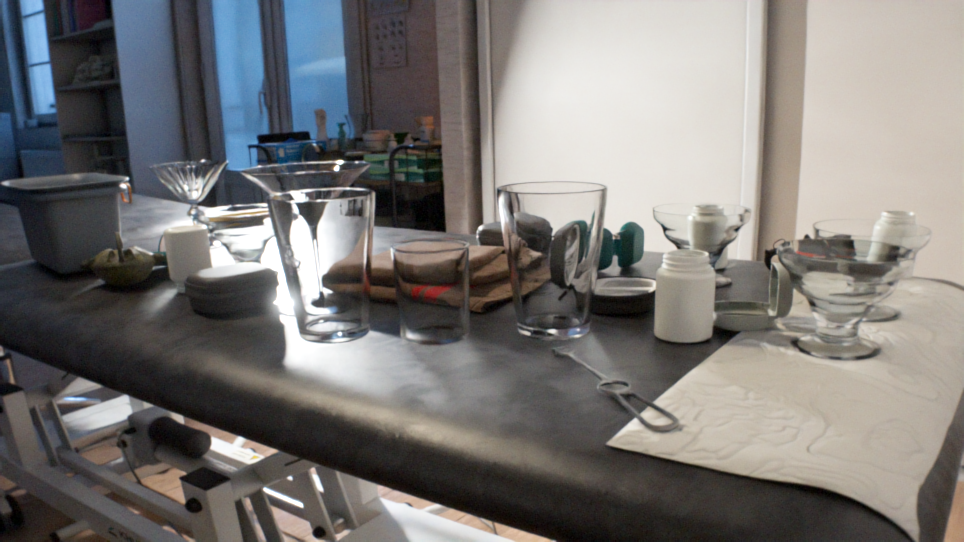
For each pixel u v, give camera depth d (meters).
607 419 0.495
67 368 0.742
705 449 0.446
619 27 1.817
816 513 0.381
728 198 1.772
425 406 0.534
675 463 0.437
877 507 0.378
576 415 0.503
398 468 0.501
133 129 3.728
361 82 3.092
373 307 0.779
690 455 0.440
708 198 1.802
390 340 0.672
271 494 1.278
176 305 0.803
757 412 0.488
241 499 1.065
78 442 1.650
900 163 1.558
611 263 0.907
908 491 0.402
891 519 0.376
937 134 1.498
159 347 0.690
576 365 0.594
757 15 1.604
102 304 0.822
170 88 3.844
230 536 1.048
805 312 0.707
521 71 2.015
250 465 1.108
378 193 2.772
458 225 2.248
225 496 1.034
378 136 2.752
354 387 0.573
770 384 0.532
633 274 0.889
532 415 0.508
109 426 1.603
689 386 0.536
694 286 0.619
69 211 0.945
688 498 0.411
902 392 0.517
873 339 0.621
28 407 1.405
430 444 0.500
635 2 1.774
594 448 0.462
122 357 0.695
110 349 0.712
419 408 0.533
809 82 1.626
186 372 0.644
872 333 0.637
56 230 0.941
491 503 0.460
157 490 1.661
